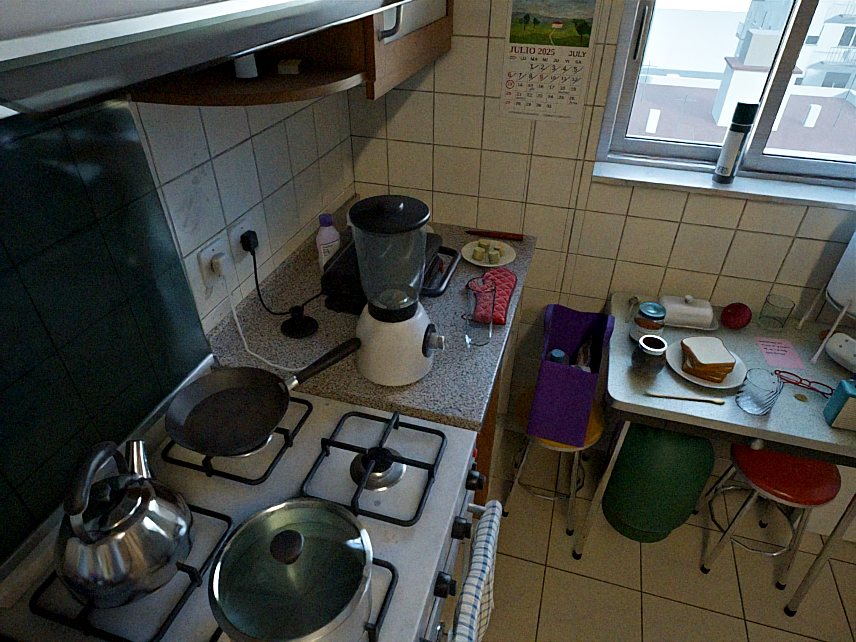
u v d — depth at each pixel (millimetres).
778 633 1616
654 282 1707
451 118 1598
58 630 756
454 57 1501
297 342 1265
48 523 821
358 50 995
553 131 1537
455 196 1733
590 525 1695
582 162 1563
